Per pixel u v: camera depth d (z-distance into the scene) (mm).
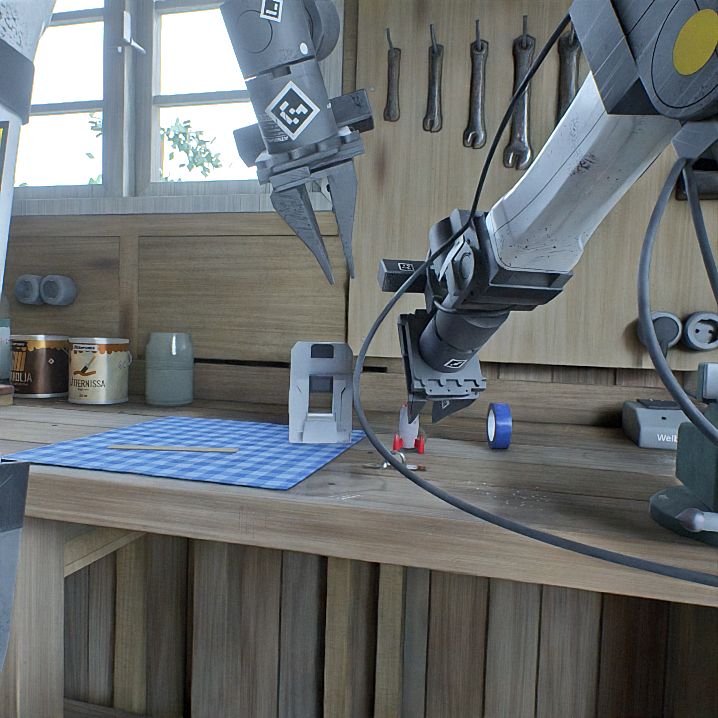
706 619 935
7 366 1247
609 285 1025
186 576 1325
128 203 1266
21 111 199
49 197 1378
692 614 940
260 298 1200
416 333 653
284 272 1185
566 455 775
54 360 1170
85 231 1294
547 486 615
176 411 1042
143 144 1312
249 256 1202
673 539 467
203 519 556
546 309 1052
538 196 430
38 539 680
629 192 1011
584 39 342
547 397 1050
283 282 1186
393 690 1165
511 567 488
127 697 1317
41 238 1323
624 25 315
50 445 721
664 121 351
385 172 1112
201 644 1158
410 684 1207
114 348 1109
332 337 1166
